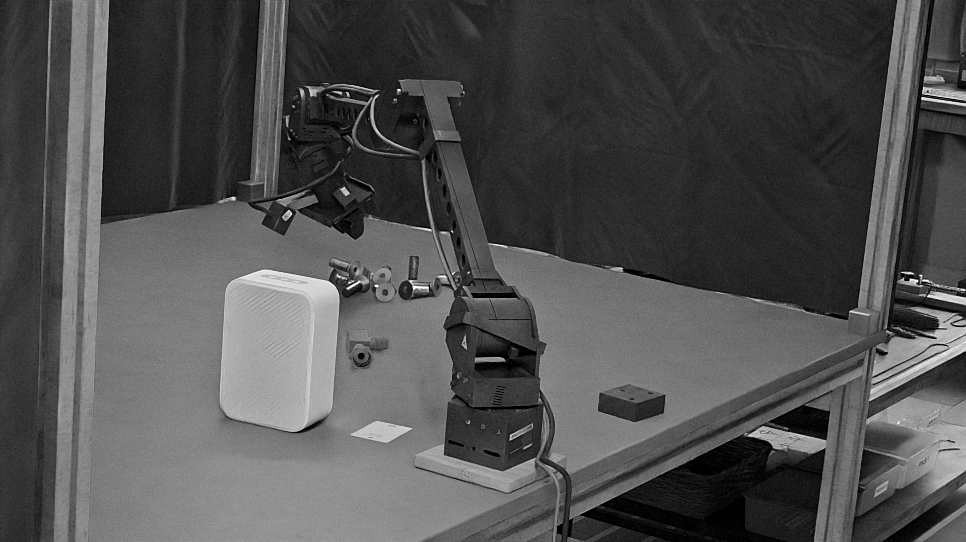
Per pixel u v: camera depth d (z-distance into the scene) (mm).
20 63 1524
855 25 3212
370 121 2637
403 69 3682
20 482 1589
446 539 2152
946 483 4415
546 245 3583
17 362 1570
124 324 2866
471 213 2429
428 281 3288
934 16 6587
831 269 3297
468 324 2306
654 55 3420
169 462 2289
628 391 2642
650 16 3412
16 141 1538
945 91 6424
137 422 2424
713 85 3339
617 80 3452
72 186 1555
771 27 3275
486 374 2372
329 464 2328
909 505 4242
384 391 2641
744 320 3202
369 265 3369
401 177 3718
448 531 2152
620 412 2609
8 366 1579
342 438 2429
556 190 3551
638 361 2898
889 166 3152
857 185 3244
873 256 3181
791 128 3292
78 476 1627
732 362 2937
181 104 3677
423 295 3175
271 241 3490
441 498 2244
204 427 2427
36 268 1544
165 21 3573
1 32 1547
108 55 3498
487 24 3587
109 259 3255
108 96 3521
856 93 3226
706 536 4348
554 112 3533
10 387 1580
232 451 2346
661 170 3447
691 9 3360
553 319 3104
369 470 2319
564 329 3048
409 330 2965
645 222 3481
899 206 3170
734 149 3337
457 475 2311
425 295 3178
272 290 2407
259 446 2372
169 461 2292
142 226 3524
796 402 2977
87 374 1612
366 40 3744
